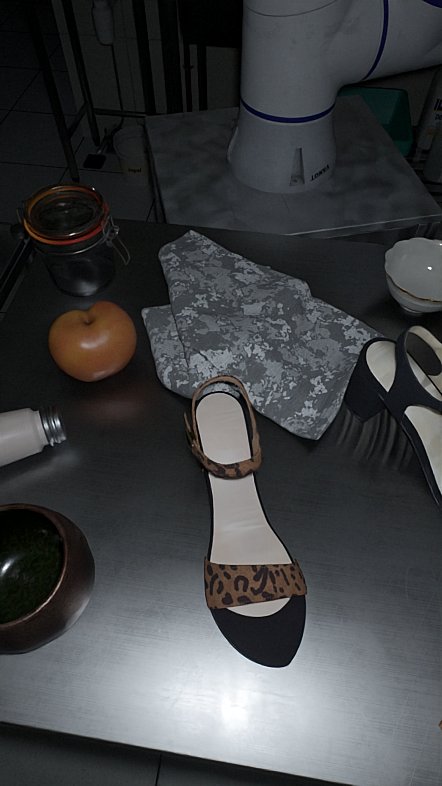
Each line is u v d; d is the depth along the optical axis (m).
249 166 0.839
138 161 2.081
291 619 0.406
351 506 0.468
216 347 0.524
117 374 0.551
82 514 0.463
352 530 0.455
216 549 0.435
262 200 0.843
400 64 0.772
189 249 0.652
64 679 0.389
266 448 0.501
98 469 0.488
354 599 0.423
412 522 0.460
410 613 0.417
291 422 0.512
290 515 0.463
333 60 0.713
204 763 1.069
